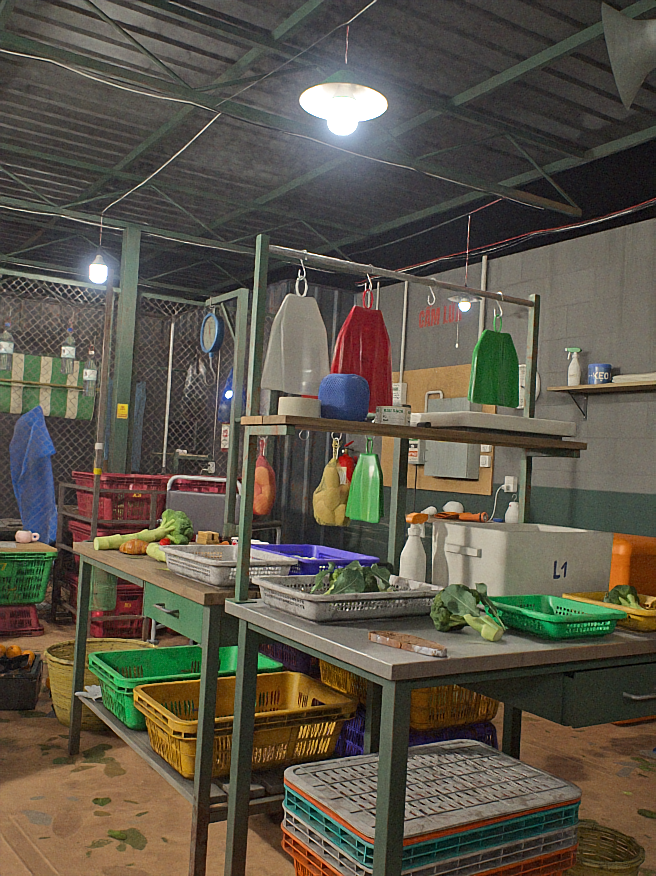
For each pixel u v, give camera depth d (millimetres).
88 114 5123
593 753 3561
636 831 2787
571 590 2235
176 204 6160
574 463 4943
